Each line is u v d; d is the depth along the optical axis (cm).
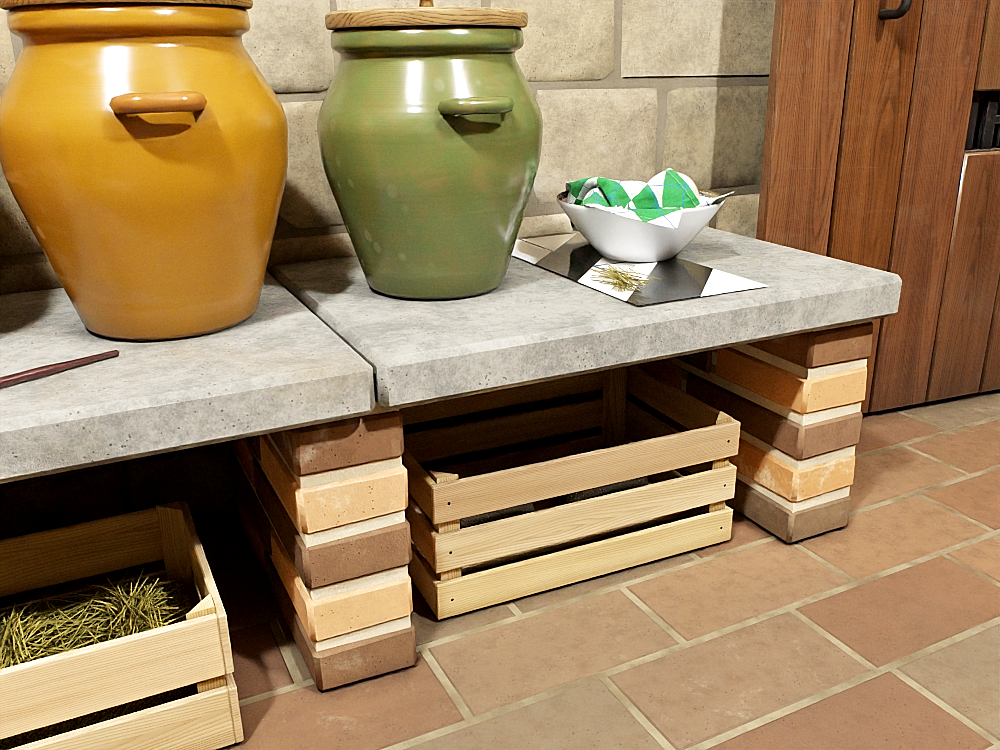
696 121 155.7
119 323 92.6
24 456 75.3
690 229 121.5
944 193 162.6
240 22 90.3
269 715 97.6
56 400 78.5
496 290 113.2
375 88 97.8
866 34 146.1
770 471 129.8
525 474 111.4
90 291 91.0
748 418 132.5
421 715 97.4
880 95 150.8
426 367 90.1
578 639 109.7
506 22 98.8
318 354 89.7
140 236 86.6
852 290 114.5
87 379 83.5
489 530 111.7
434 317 101.9
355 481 93.9
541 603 117.0
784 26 140.3
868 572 122.8
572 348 97.5
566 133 144.9
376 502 95.9
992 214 168.3
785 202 150.9
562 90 142.6
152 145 82.8
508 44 100.6
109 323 93.0
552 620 113.5
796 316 111.4
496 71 100.3
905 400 175.7
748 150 162.7
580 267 123.5
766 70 159.2
